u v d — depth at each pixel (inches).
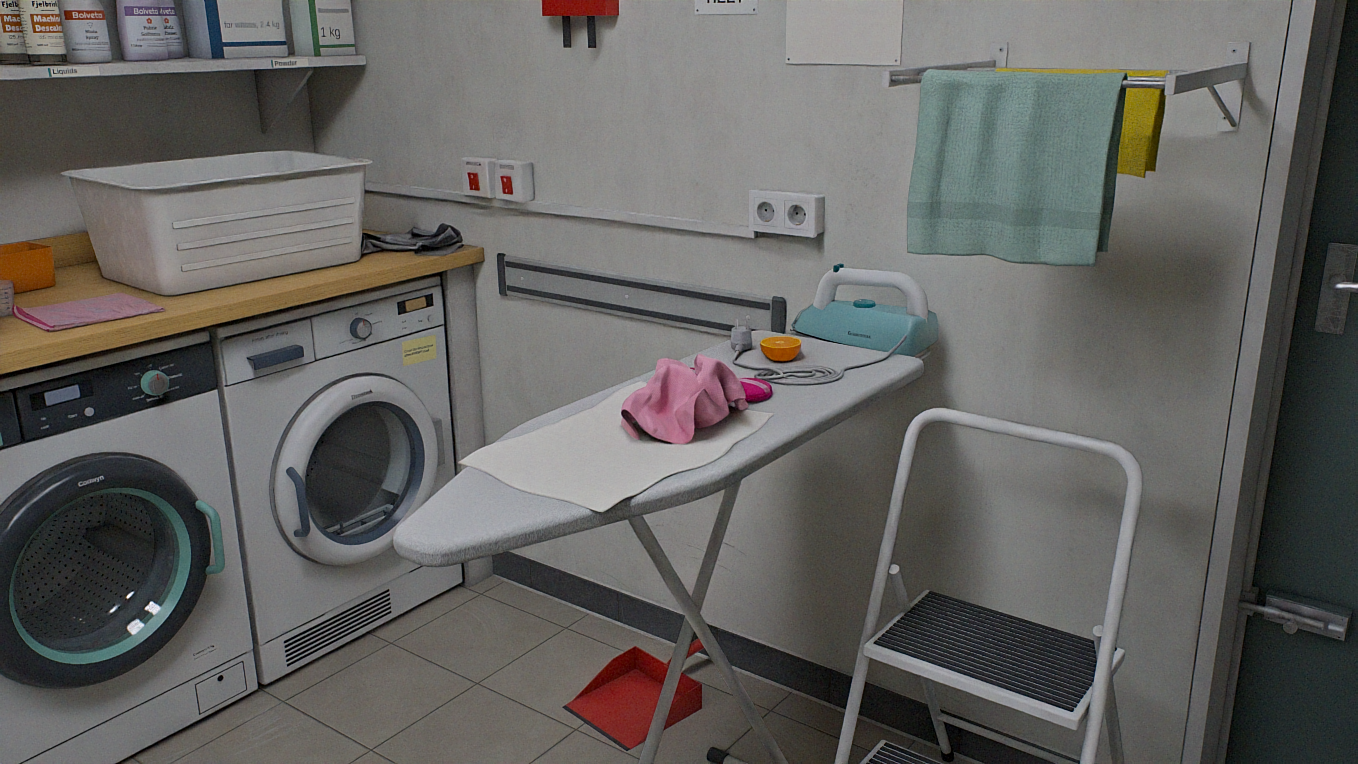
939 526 87.83
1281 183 68.03
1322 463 77.62
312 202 98.58
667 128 93.82
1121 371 76.45
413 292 106.95
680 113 92.67
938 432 85.83
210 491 93.46
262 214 95.21
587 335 105.16
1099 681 66.89
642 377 74.18
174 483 88.84
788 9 84.28
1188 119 70.16
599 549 111.42
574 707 98.46
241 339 93.12
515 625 111.92
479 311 113.20
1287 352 76.65
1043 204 60.90
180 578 91.33
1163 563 78.05
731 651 103.88
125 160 106.41
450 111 108.55
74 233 103.67
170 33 103.29
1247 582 81.41
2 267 91.53
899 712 94.24
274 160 109.85
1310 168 72.64
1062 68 69.20
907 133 81.32
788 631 99.58
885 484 89.80
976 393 83.17
